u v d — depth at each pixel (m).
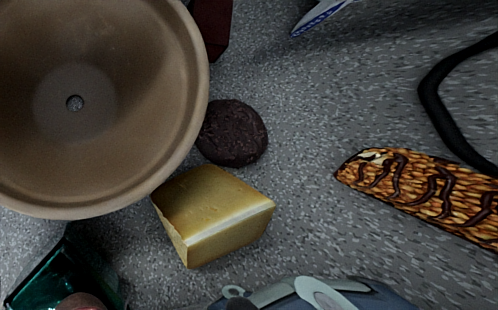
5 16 0.359
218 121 0.365
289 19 0.410
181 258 0.317
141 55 0.361
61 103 0.405
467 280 0.330
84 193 0.289
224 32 0.362
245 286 0.330
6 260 0.364
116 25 0.370
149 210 0.361
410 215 0.341
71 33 0.397
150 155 0.295
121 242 0.354
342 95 0.375
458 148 0.350
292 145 0.363
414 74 0.376
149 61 0.352
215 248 0.297
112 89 0.400
